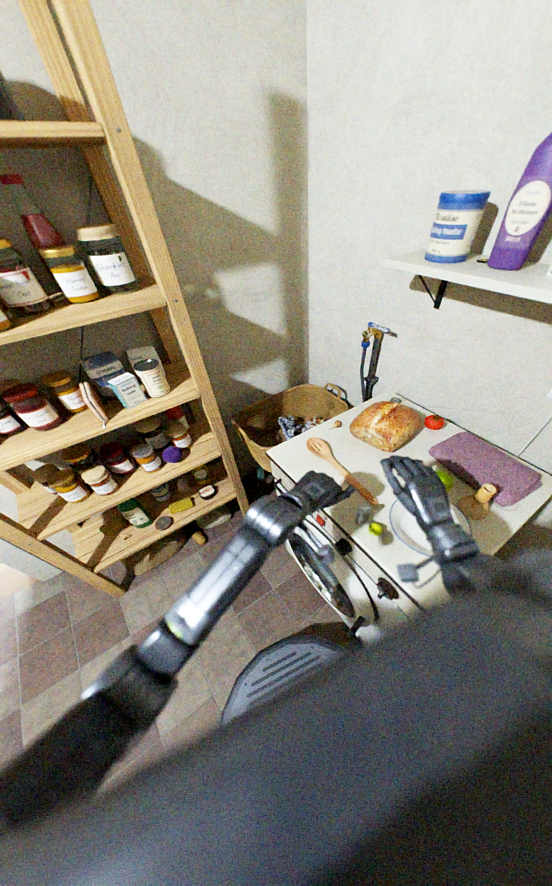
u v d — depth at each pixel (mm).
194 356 872
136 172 571
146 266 886
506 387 854
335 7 735
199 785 94
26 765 236
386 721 103
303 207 1094
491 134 626
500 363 835
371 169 856
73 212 766
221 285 1094
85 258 821
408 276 924
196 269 1014
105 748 281
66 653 1232
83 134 506
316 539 481
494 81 587
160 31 674
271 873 82
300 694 112
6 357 865
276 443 1506
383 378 1225
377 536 682
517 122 589
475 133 645
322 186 1011
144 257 910
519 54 546
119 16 632
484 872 80
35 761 242
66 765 252
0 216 702
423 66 659
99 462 1066
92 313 678
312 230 1140
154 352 968
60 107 658
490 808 88
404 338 1048
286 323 1367
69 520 984
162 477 1106
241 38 751
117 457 1071
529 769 94
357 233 993
